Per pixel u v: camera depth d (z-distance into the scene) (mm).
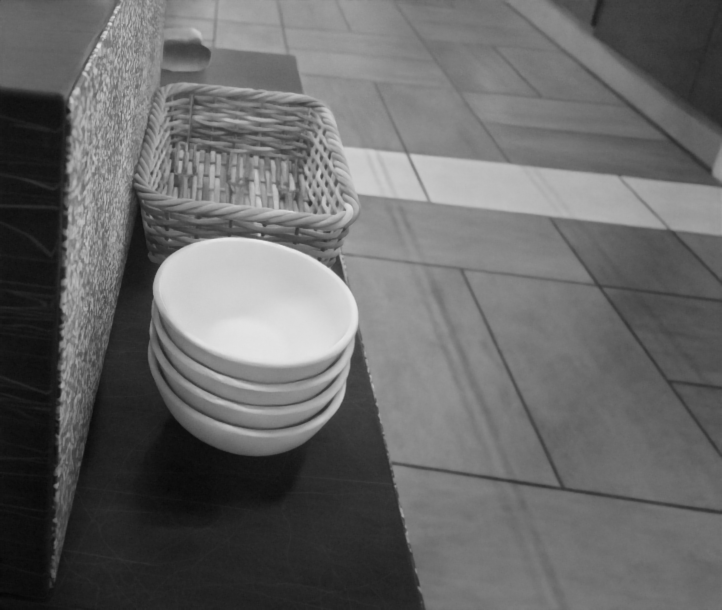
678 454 1358
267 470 428
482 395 1460
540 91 2983
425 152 2422
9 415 320
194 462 430
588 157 2458
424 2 4132
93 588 361
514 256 1906
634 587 1124
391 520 404
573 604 1095
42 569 347
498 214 2091
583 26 3326
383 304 1698
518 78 3106
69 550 378
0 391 317
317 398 394
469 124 2646
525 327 1654
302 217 547
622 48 2903
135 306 552
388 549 388
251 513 403
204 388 397
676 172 2395
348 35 3509
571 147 2521
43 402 316
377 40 3465
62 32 333
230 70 1009
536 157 2435
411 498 1240
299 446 445
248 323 454
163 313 406
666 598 1112
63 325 307
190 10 3737
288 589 366
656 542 1194
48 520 338
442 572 1127
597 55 3184
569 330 1654
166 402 420
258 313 459
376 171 2283
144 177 585
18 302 301
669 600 1109
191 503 406
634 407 1456
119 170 470
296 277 462
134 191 609
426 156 2396
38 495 333
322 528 397
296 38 3424
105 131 380
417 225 2014
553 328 1657
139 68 542
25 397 316
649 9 2752
